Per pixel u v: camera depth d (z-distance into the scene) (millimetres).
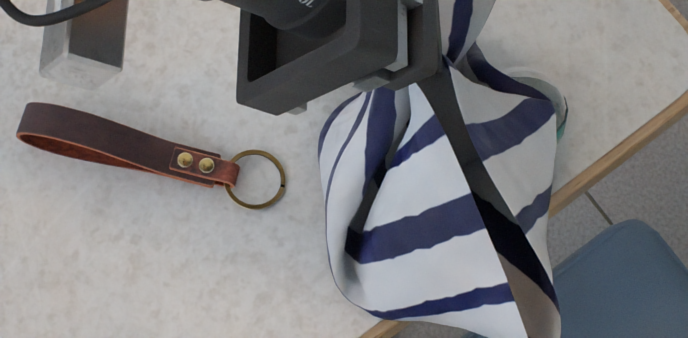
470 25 514
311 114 600
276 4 405
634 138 595
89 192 587
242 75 438
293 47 440
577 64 609
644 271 857
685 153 1385
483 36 615
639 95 602
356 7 391
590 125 597
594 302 849
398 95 519
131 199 585
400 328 579
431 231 508
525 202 503
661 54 610
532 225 502
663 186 1371
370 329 562
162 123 600
